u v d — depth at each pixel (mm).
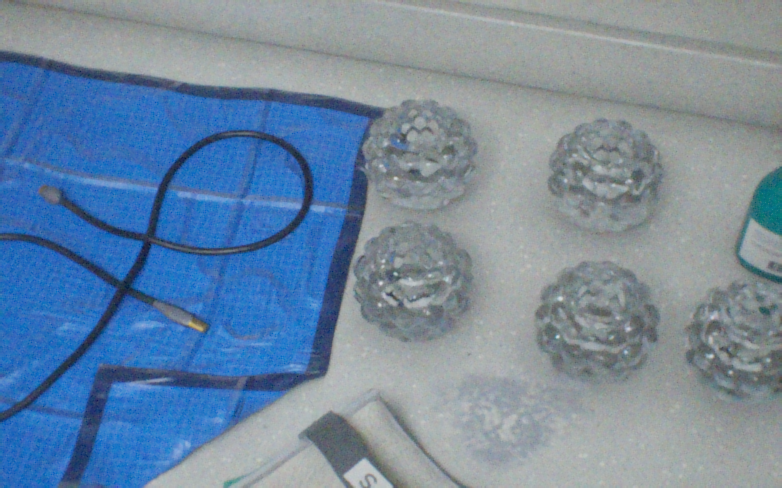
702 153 1227
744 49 1193
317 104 1261
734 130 1243
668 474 1040
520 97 1269
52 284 1148
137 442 1056
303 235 1175
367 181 1209
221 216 1189
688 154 1227
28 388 1087
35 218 1190
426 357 1103
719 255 1160
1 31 1327
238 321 1124
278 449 1056
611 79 1241
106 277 1142
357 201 1196
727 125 1246
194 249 1158
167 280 1148
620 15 1204
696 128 1245
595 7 1203
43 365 1099
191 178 1214
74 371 1092
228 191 1205
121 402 1077
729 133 1241
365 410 1012
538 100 1267
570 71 1246
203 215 1190
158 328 1120
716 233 1174
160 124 1252
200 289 1143
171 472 1045
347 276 1151
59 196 1189
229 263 1158
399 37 1262
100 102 1267
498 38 1233
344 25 1267
